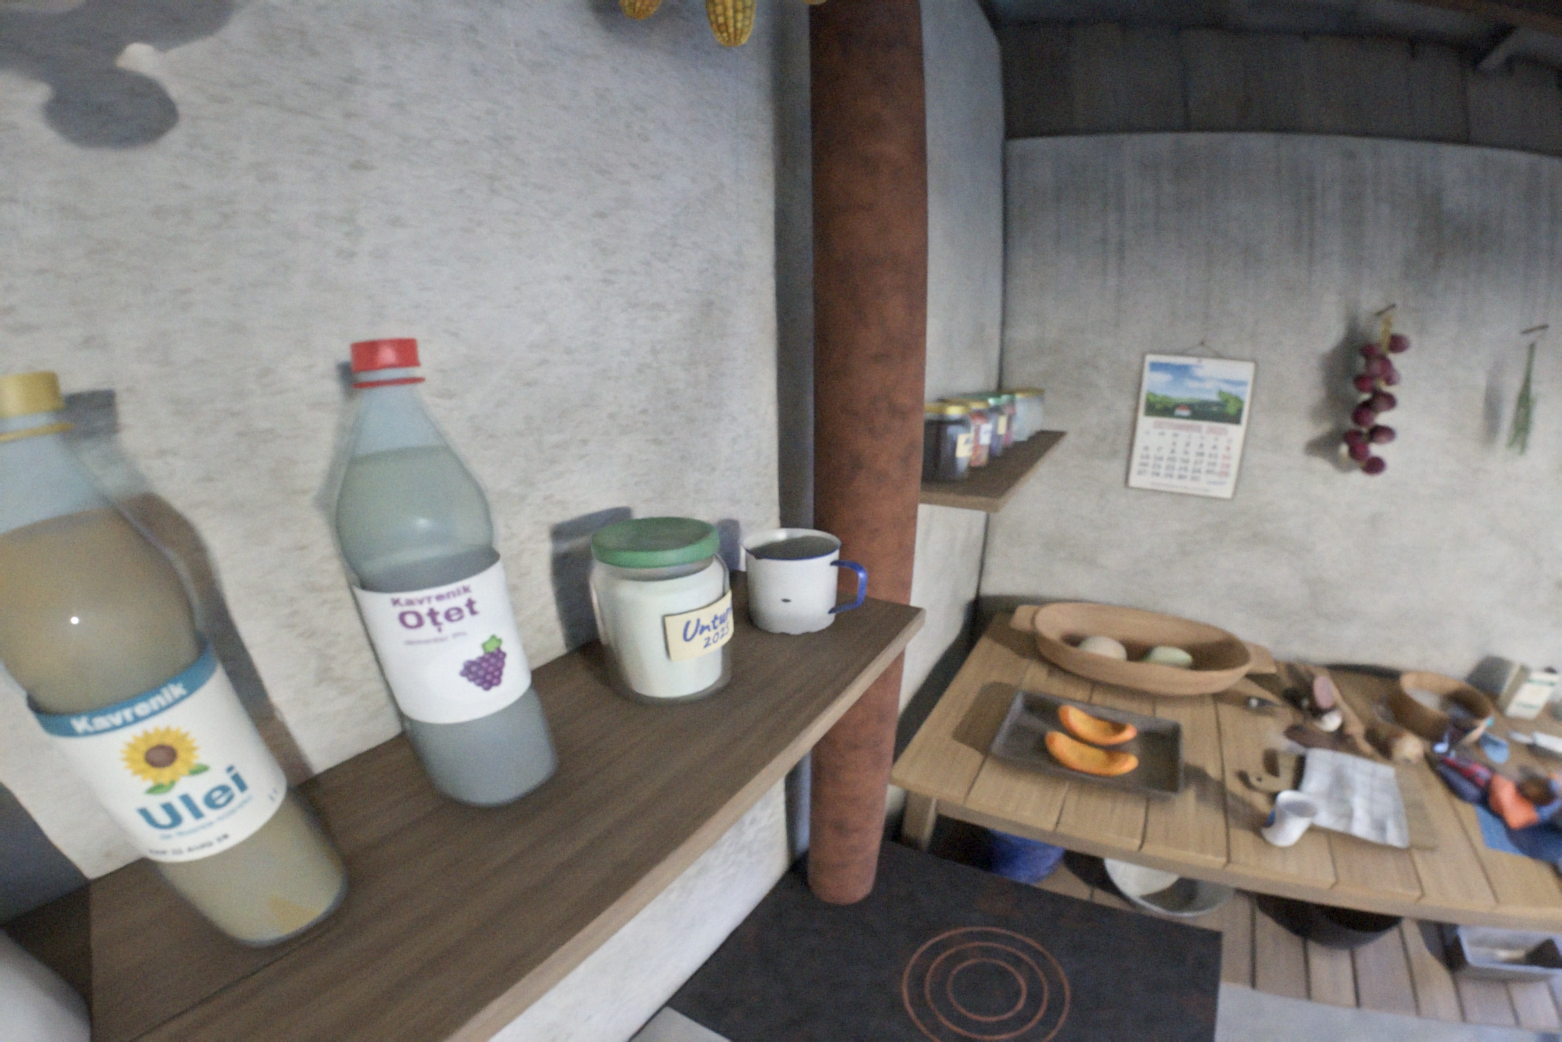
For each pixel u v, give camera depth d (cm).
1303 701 116.3
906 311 54.0
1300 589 135.6
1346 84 89.1
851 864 83.1
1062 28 118.7
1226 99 107.0
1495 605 104.8
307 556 27.8
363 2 20.5
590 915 21.4
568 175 36.5
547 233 36.6
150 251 17.7
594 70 35.0
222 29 15.7
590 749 33.7
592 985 53.7
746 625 51.3
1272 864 74.4
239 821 15.9
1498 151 73.2
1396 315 102.9
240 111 18.5
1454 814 72.8
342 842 23.7
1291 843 76.7
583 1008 52.6
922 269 53.9
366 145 24.5
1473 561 106.6
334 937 17.9
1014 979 70.2
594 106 36.2
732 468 61.4
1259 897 109.1
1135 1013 60.2
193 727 14.9
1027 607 159.9
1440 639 115.4
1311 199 104.3
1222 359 130.1
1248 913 105.2
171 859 13.8
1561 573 92.2
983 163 124.3
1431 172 85.1
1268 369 125.0
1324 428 121.5
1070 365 152.3
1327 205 102.7
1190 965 66.7
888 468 59.4
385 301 28.7
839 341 55.8
